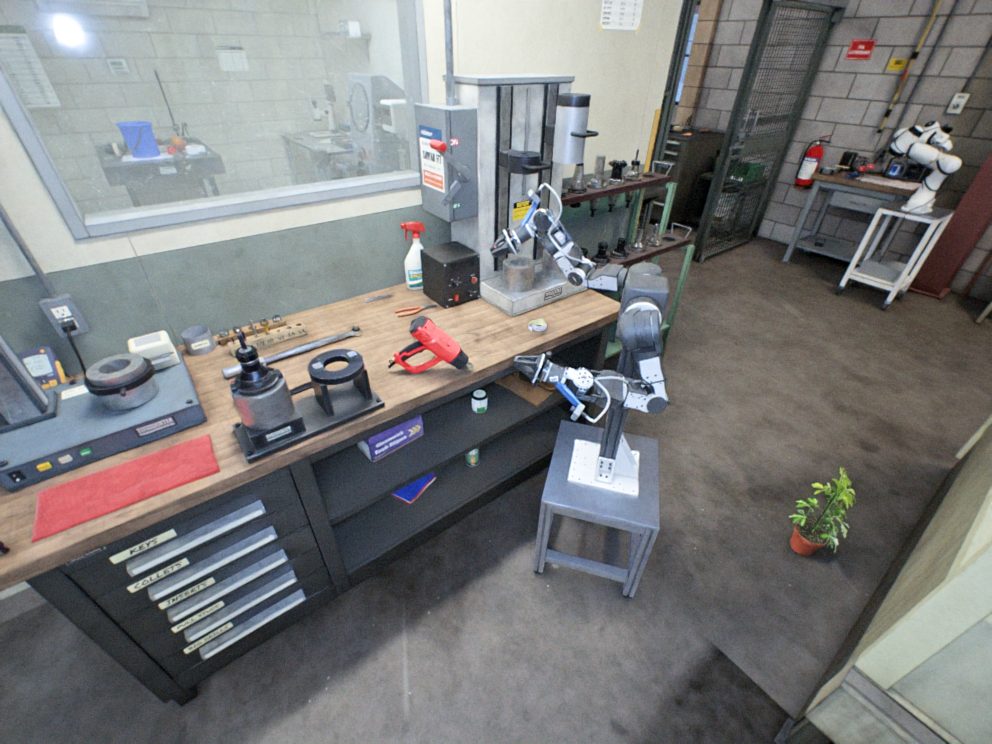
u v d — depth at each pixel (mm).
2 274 1230
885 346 3355
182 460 1140
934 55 3741
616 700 1503
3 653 1589
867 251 4432
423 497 1921
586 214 2539
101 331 1428
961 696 986
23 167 1160
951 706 1010
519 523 2056
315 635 1653
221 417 1277
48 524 983
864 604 1779
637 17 2119
